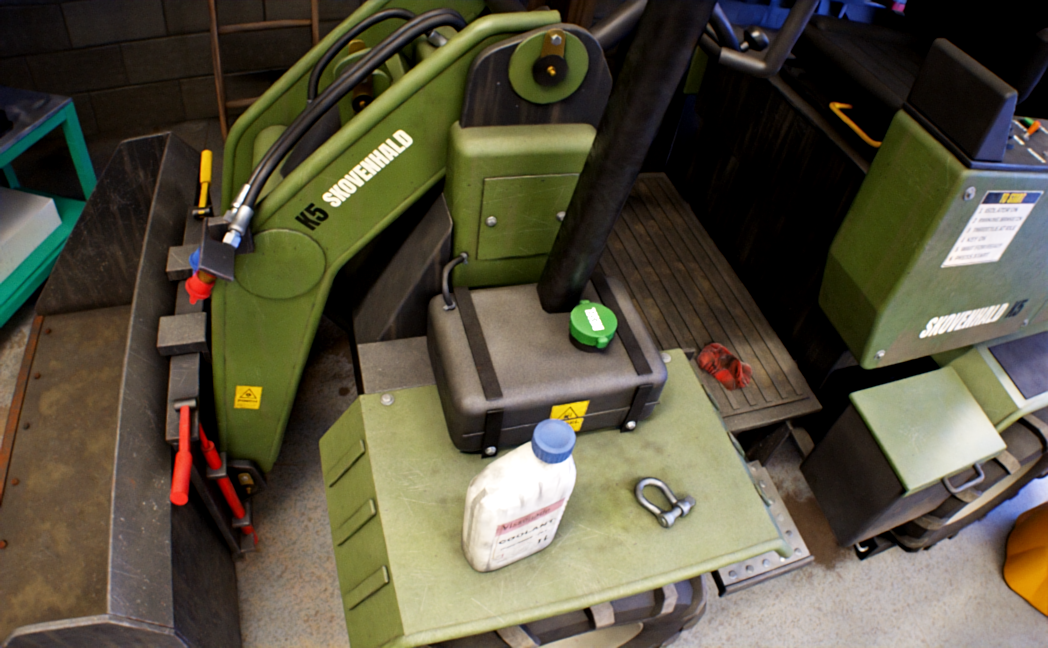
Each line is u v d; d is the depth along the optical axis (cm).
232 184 115.0
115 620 71.8
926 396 112.1
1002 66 116.7
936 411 109.8
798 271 134.2
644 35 61.1
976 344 120.4
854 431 110.5
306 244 90.4
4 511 128.9
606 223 79.1
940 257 86.8
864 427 107.9
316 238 90.8
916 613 147.1
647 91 63.6
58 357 161.8
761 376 130.6
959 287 95.9
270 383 110.1
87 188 183.0
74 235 155.7
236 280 91.7
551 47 76.1
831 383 131.9
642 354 89.2
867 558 157.5
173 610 81.1
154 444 95.7
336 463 92.7
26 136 150.2
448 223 88.9
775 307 143.5
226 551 125.1
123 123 246.1
